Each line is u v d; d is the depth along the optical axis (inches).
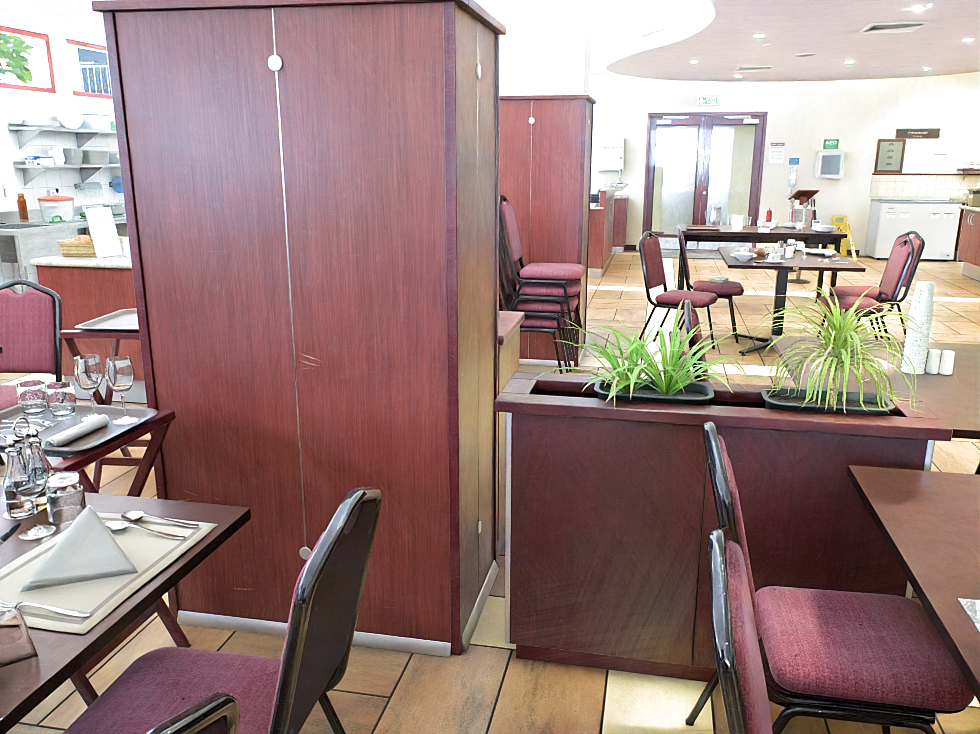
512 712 90.43
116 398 203.18
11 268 301.47
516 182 229.10
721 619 45.14
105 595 57.71
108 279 193.44
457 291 89.00
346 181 88.62
